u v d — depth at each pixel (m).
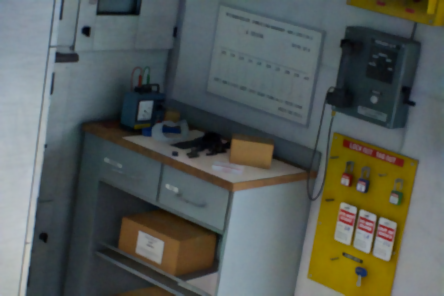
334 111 4.072
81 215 4.450
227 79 4.487
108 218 4.466
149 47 4.547
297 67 4.256
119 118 4.566
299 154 4.274
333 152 4.172
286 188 4.130
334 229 4.196
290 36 4.266
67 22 4.207
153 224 4.424
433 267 3.944
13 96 2.189
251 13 4.382
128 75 4.537
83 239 4.453
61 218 4.485
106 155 4.320
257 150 4.128
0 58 2.142
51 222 4.452
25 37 2.171
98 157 4.359
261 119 4.400
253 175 4.035
